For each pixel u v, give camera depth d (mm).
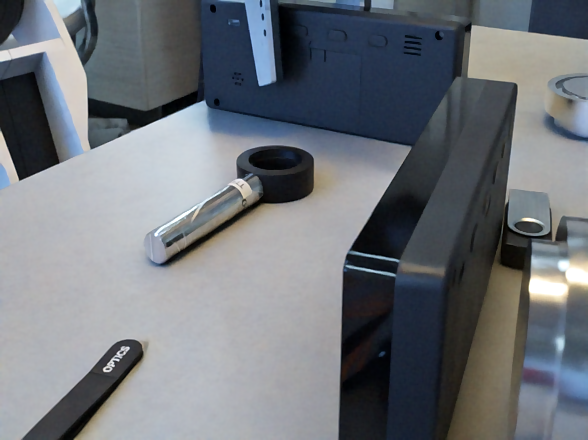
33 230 337
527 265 202
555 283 183
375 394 191
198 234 321
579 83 454
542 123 458
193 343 263
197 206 326
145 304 284
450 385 210
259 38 431
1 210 354
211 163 404
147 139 435
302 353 258
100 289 294
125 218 347
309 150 420
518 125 455
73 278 301
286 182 358
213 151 419
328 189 375
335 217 348
